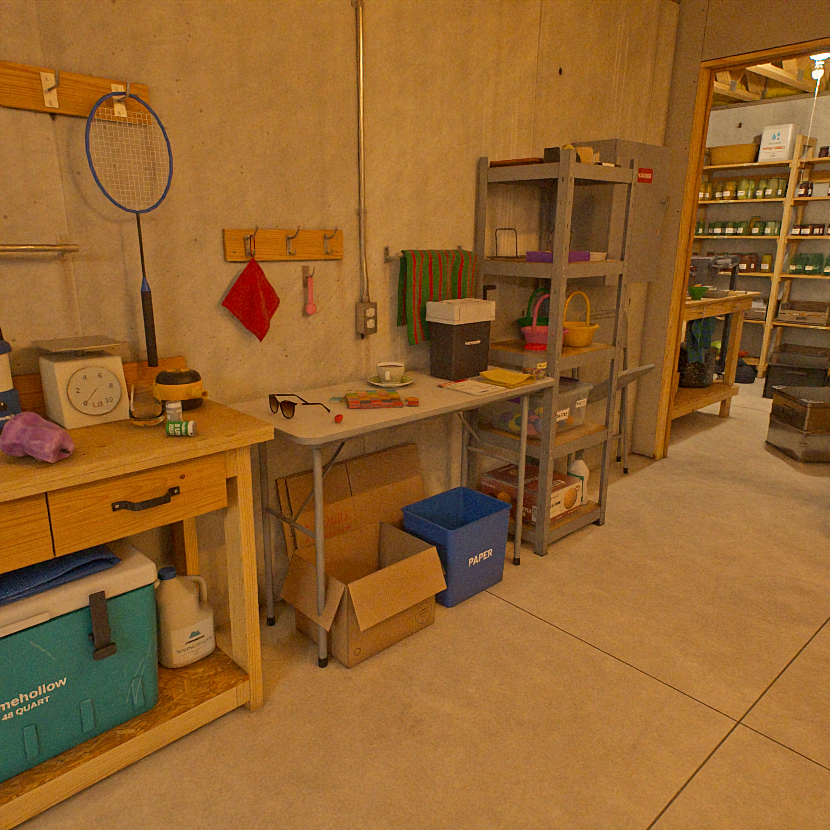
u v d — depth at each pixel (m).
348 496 2.386
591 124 3.010
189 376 1.703
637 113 3.241
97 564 1.518
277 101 1.955
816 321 5.558
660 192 3.087
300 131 2.024
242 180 1.928
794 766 1.652
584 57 2.879
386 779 1.586
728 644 2.119
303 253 2.094
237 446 1.542
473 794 1.548
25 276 1.607
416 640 2.111
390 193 2.306
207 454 1.527
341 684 1.907
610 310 3.271
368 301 2.289
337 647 1.988
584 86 2.920
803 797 1.565
